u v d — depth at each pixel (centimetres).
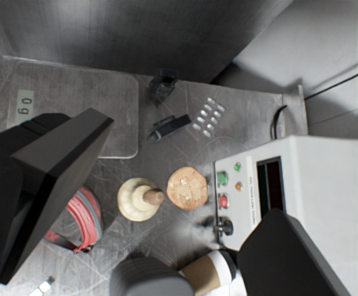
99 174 49.9
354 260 36.6
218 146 60.0
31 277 43.1
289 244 6.7
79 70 50.6
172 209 53.5
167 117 53.4
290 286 6.0
